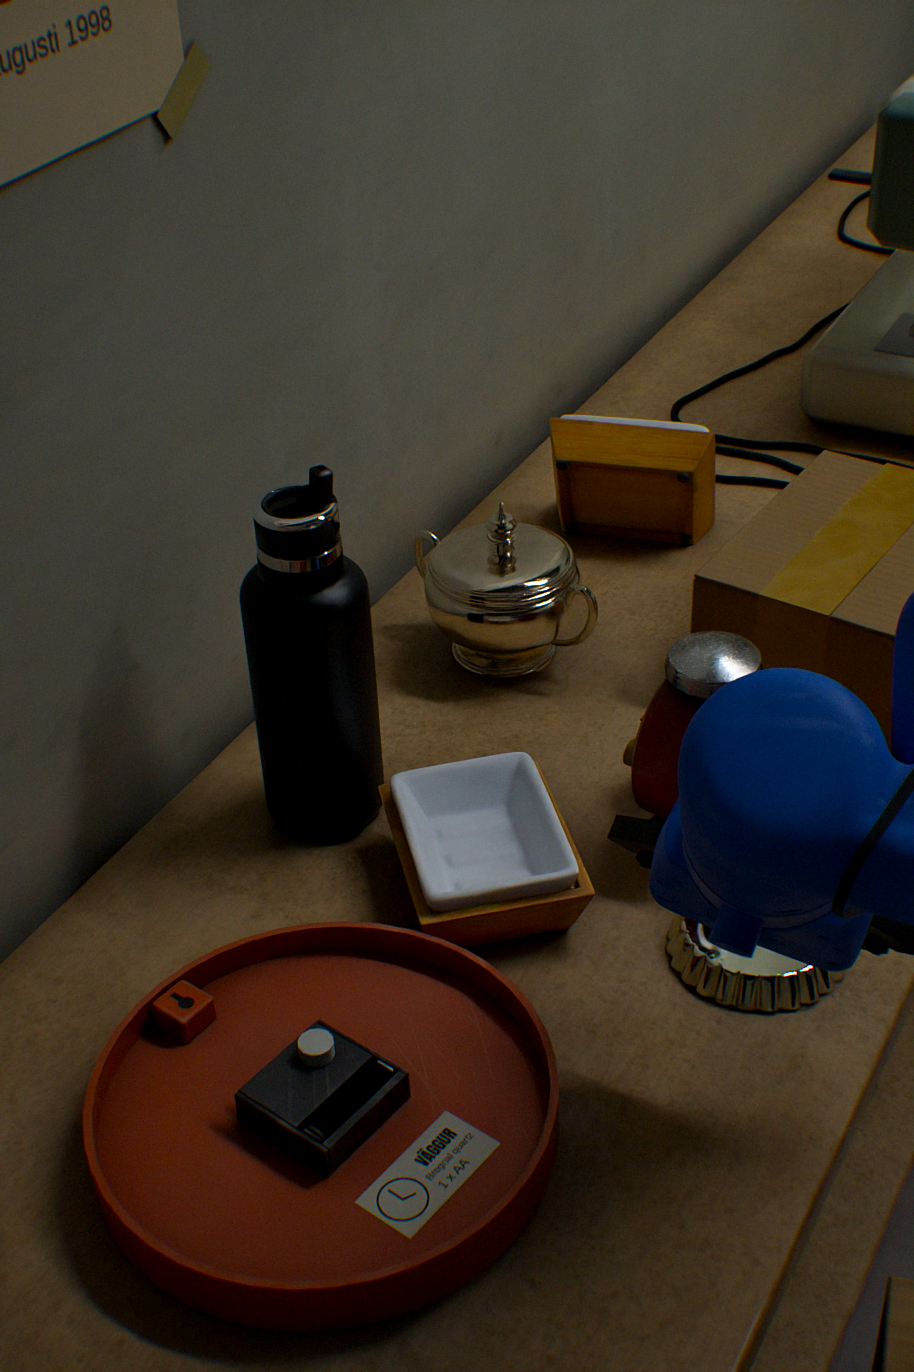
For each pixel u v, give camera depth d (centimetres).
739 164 173.8
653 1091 87.1
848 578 109.0
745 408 148.4
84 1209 82.3
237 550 109.2
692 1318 76.5
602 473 127.2
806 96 187.2
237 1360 75.5
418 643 120.6
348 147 108.7
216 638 109.7
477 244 127.7
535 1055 87.1
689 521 128.2
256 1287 74.7
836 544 112.4
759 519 115.5
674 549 129.8
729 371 154.4
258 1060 87.4
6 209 83.2
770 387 151.6
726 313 164.7
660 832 75.7
